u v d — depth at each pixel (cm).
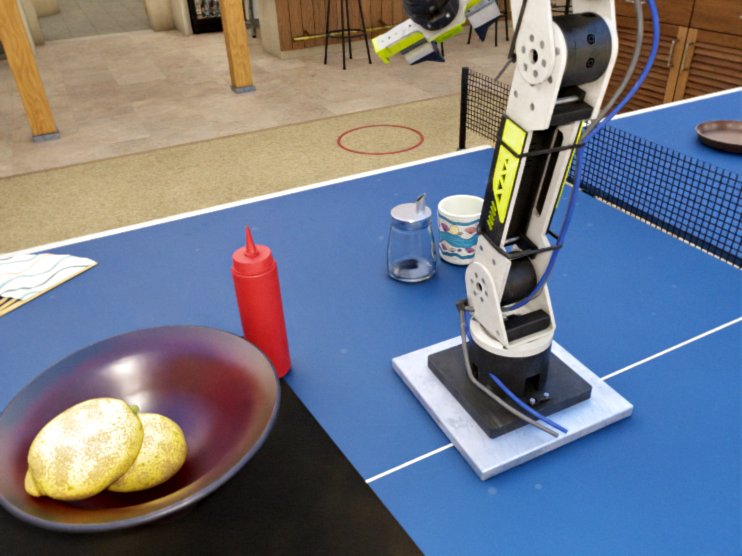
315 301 93.6
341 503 62.0
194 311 92.5
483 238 65.5
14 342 87.4
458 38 635.5
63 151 382.2
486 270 66.0
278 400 57.4
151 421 58.0
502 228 61.2
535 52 50.9
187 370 66.3
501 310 69.4
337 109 437.5
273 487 63.9
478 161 139.9
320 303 93.1
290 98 466.1
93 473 48.8
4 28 363.5
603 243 105.7
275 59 581.9
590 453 66.6
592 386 73.3
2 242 280.0
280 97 469.4
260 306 72.1
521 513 60.5
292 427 71.1
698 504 60.7
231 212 121.5
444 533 58.9
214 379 65.1
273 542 58.5
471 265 68.3
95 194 323.1
